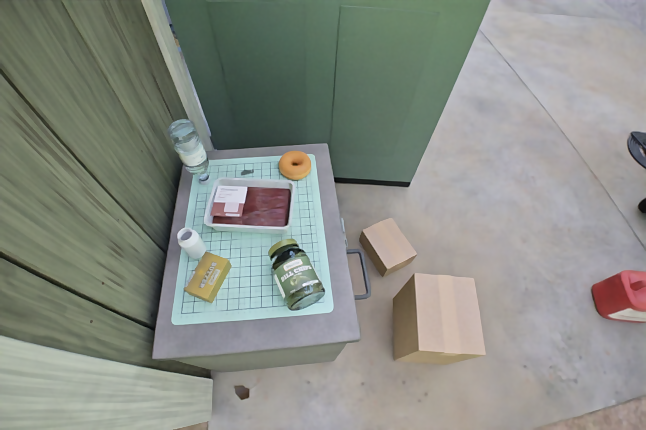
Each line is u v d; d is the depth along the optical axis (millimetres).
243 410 987
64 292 425
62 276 425
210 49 965
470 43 890
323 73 1018
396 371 1066
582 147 1740
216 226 717
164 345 615
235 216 731
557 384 1038
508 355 1097
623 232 1410
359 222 1410
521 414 987
